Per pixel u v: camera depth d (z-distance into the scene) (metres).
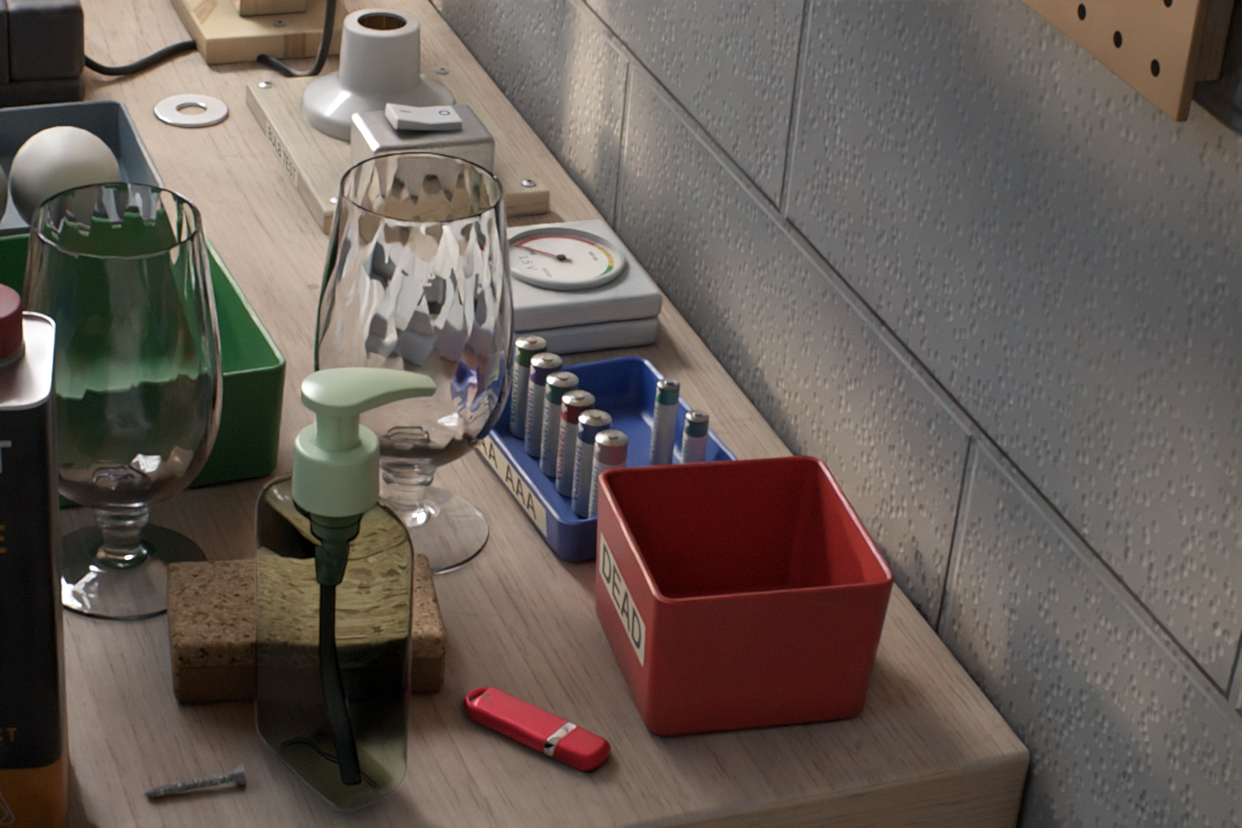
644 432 1.258
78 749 1.020
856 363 1.190
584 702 1.074
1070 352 1.010
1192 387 0.932
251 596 1.069
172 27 1.656
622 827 1.008
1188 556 0.946
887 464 1.172
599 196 1.478
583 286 1.321
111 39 1.632
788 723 1.069
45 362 0.899
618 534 1.069
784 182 1.241
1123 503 0.985
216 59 1.606
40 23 1.496
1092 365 0.995
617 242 1.373
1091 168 0.979
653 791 1.027
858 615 1.045
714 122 1.312
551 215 1.462
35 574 0.905
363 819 0.998
